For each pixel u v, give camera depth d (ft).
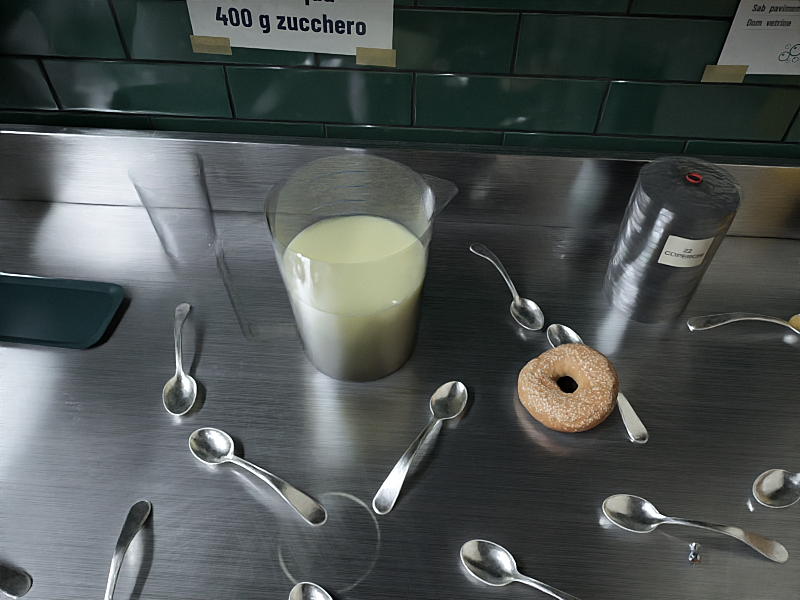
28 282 2.223
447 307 2.171
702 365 2.010
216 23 2.021
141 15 2.030
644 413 1.890
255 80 2.176
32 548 1.611
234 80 2.181
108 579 1.506
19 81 2.242
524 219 2.433
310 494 1.713
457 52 2.049
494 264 2.231
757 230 2.393
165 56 2.132
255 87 2.196
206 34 2.051
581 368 1.851
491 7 1.934
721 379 1.974
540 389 1.838
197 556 1.600
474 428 1.853
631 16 1.930
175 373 1.980
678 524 1.622
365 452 1.798
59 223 2.455
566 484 1.736
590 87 2.106
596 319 2.138
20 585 1.543
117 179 2.427
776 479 1.737
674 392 1.941
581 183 2.288
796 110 2.116
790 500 1.689
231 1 1.965
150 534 1.637
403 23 1.991
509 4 1.924
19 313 2.131
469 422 1.866
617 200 2.334
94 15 2.043
